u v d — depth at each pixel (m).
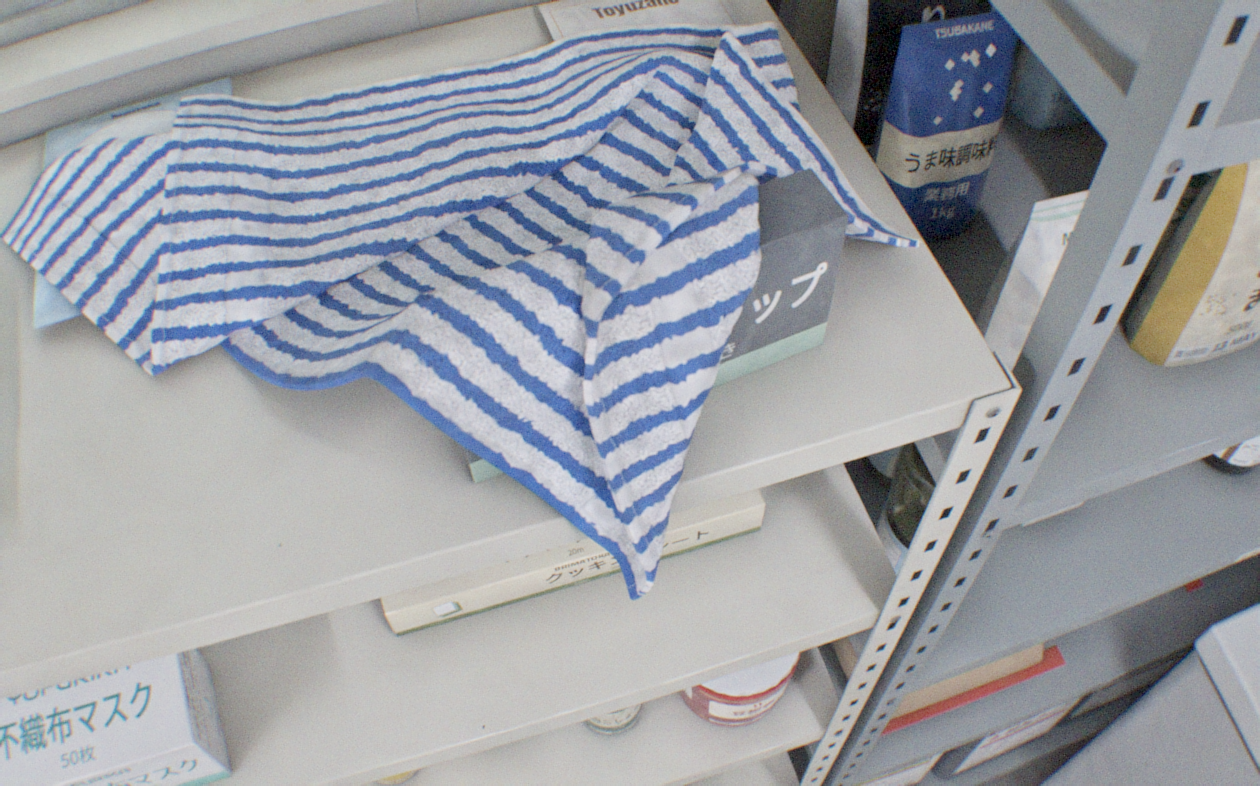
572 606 0.891
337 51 0.807
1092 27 0.530
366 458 0.606
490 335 0.510
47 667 0.539
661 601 0.894
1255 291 0.816
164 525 0.581
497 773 1.126
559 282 0.524
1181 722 1.337
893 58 0.906
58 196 0.683
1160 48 0.458
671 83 0.736
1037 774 1.970
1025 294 0.735
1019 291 0.738
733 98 0.707
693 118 0.726
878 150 0.883
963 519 0.809
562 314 0.518
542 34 0.814
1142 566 1.193
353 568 0.569
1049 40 0.546
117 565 0.566
